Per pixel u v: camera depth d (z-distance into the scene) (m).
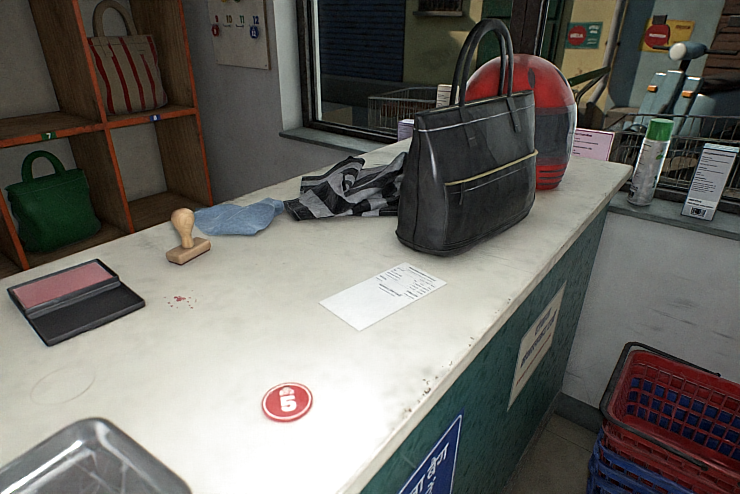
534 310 0.846
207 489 0.358
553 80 0.917
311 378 0.466
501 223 0.735
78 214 1.825
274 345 0.511
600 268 1.292
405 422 0.421
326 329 0.538
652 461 1.005
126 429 0.408
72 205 1.802
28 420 0.416
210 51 1.992
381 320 0.554
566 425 1.520
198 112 2.003
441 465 0.655
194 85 1.953
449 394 0.593
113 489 0.353
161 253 0.701
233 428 0.410
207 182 2.141
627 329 1.307
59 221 1.764
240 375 0.469
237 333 0.530
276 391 0.446
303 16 1.753
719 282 1.126
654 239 1.181
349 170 0.946
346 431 0.408
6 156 1.814
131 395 0.444
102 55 1.757
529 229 0.788
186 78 1.945
